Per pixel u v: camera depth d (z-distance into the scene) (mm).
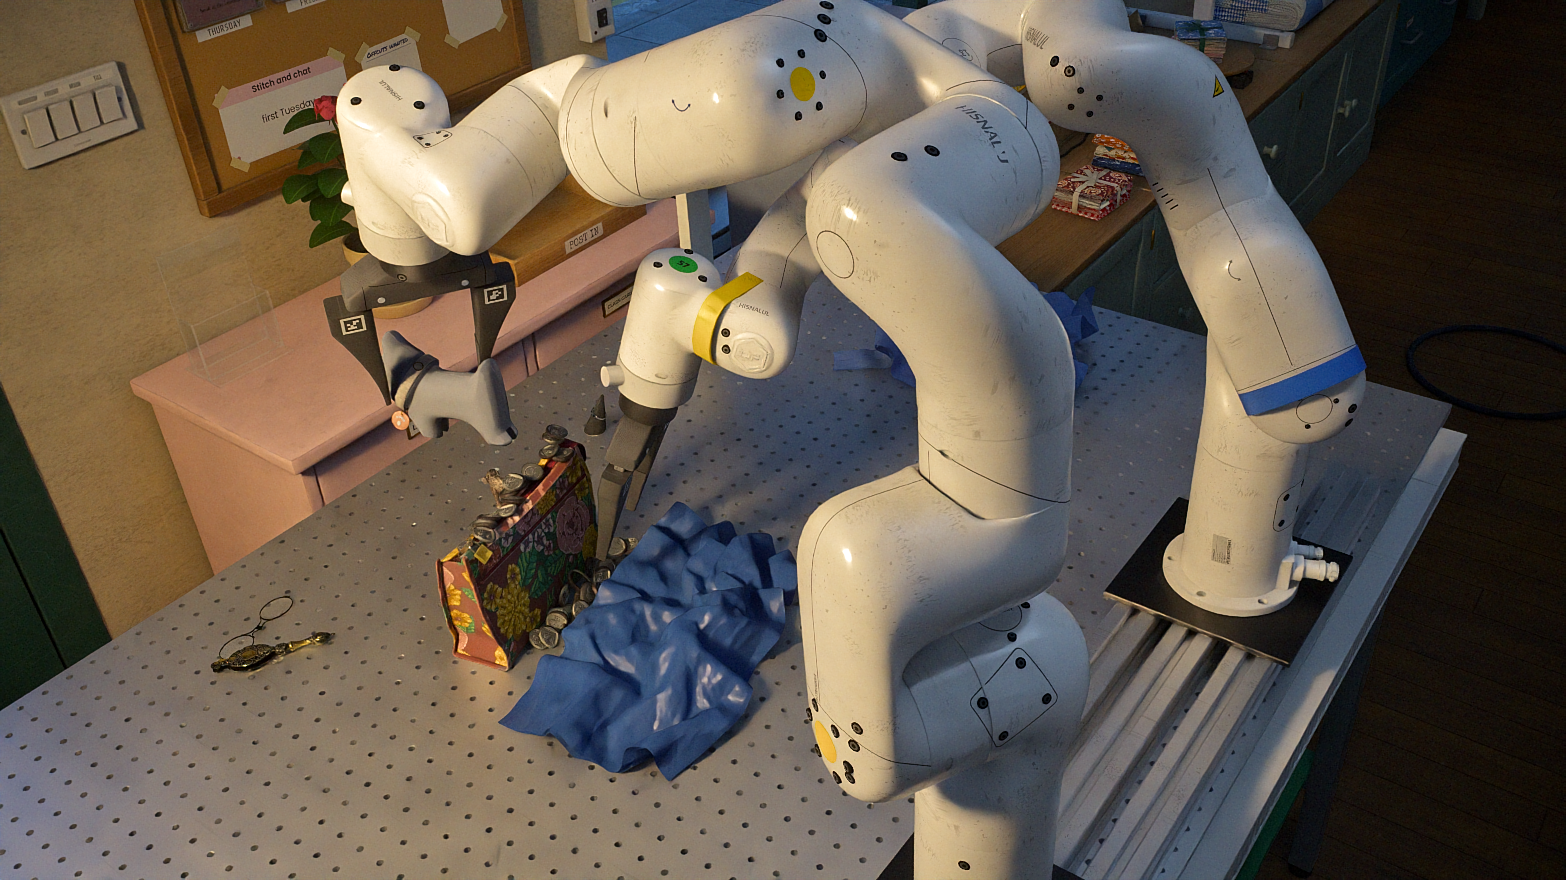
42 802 1205
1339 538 1357
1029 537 739
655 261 1176
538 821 1158
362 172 939
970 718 782
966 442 714
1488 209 3915
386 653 1338
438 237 908
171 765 1228
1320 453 1545
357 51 1894
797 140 737
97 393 1747
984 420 702
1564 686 2376
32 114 1556
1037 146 734
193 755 1237
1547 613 2528
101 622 1849
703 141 733
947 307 659
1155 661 1226
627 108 762
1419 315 3440
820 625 750
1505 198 3969
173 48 1668
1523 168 4133
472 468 1593
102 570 1830
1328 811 1997
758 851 1122
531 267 1935
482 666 1317
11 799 1203
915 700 773
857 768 778
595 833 1153
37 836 1168
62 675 1332
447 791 1189
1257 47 3483
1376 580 1368
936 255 650
